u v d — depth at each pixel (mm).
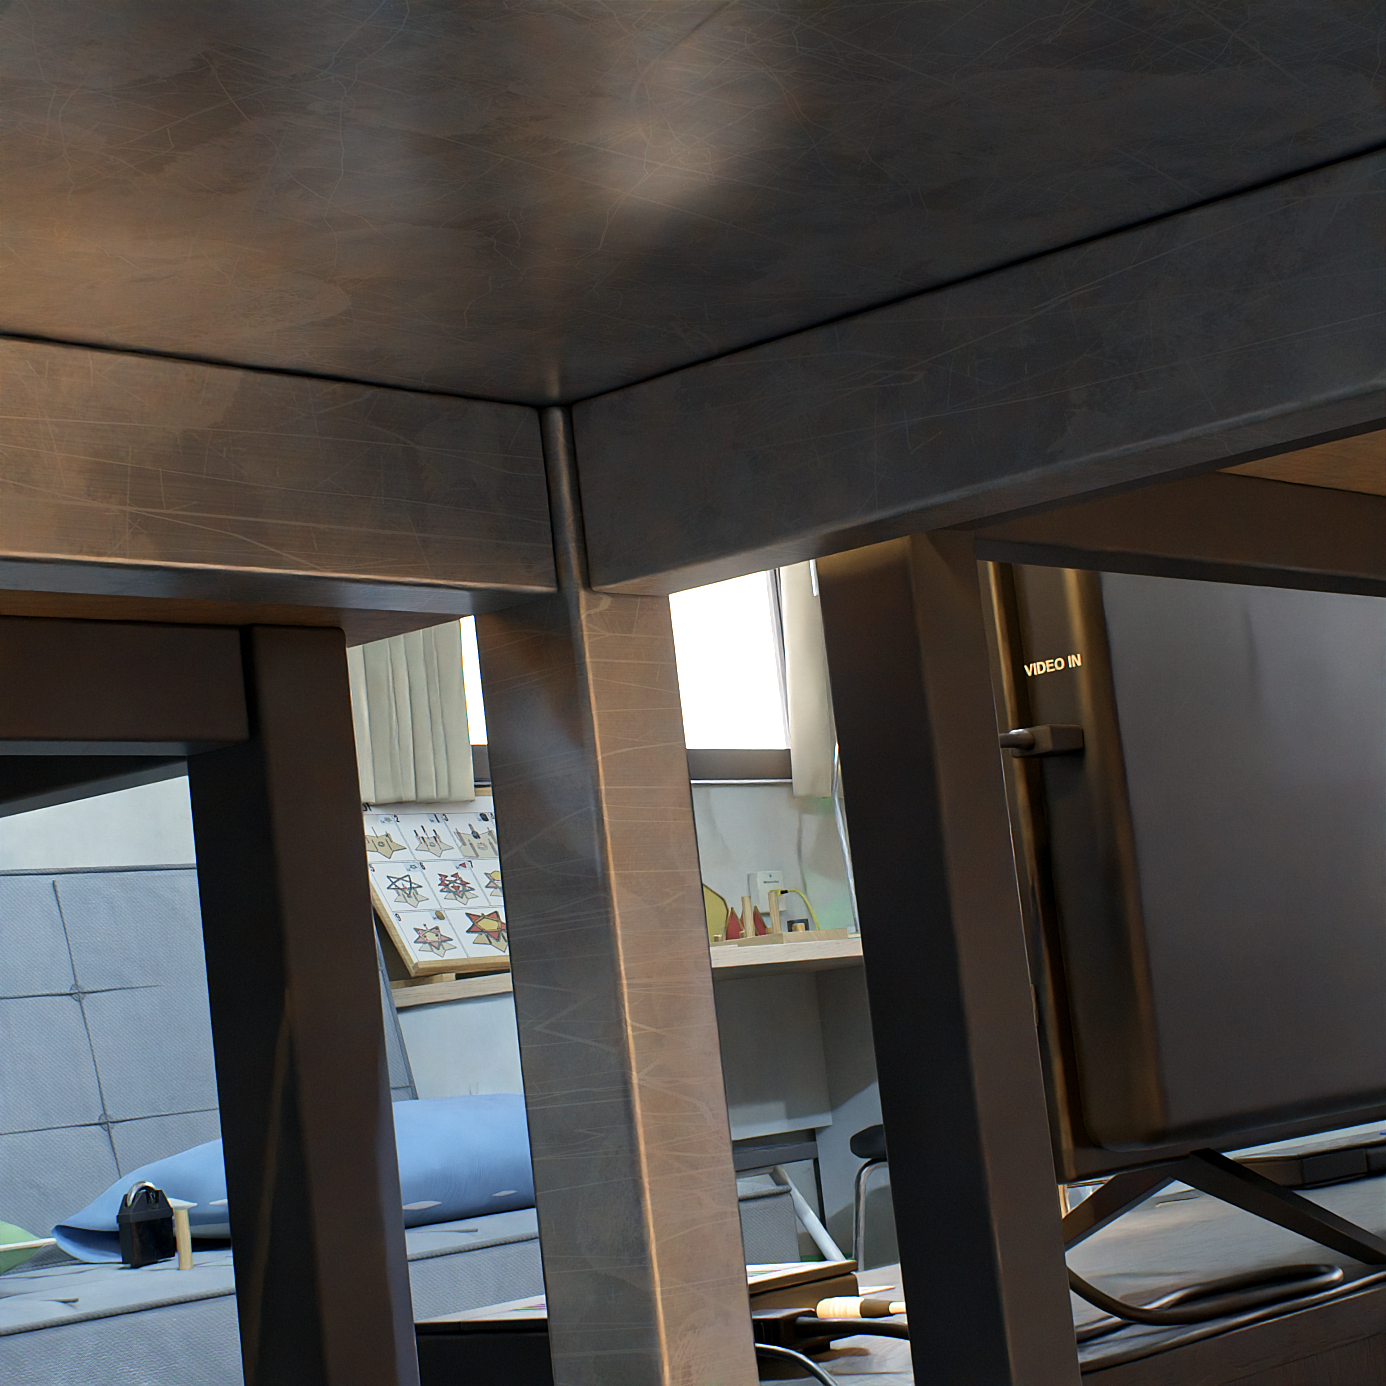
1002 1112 744
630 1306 646
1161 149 523
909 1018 751
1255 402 553
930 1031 746
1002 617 1142
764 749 5102
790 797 5073
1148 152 524
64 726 680
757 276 578
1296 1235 1293
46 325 554
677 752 679
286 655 731
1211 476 890
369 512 622
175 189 481
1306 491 935
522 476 660
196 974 3716
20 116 438
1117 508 845
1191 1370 942
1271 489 918
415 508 632
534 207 514
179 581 590
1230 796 1177
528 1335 976
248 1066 722
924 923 748
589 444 665
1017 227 564
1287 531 921
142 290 538
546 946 665
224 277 536
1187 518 875
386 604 648
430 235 524
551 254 545
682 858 674
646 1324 643
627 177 503
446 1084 4003
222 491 591
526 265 551
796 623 5060
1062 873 1125
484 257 542
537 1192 666
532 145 479
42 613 678
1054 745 1101
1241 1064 1149
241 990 725
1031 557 831
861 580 764
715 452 640
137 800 3978
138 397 578
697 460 644
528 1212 3264
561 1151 661
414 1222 3241
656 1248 645
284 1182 713
